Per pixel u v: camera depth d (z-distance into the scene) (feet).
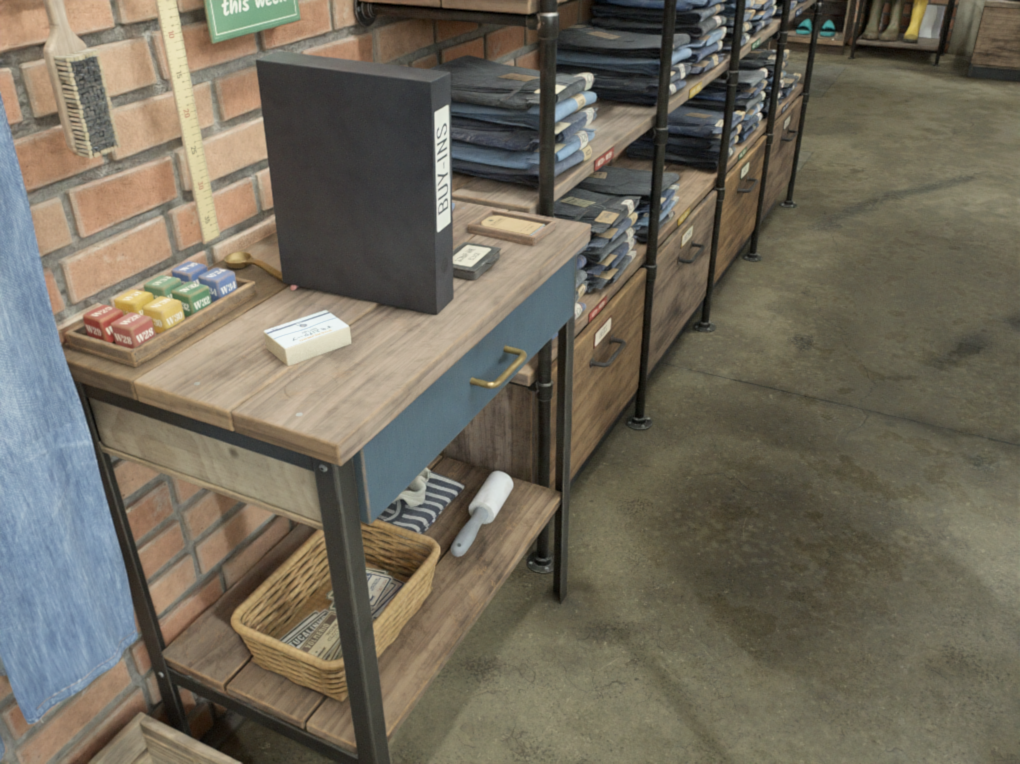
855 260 11.213
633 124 6.594
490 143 5.377
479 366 4.154
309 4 4.775
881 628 6.097
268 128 3.892
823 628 6.102
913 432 8.047
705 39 7.626
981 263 11.101
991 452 7.781
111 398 3.812
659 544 6.829
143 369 3.669
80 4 3.590
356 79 3.619
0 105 2.890
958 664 5.830
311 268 4.180
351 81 3.632
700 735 5.395
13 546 3.334
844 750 5.298
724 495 7.319
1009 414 8.276
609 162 9.330
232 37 4.125
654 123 6.858
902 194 13.179
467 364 4.038
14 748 4.188
